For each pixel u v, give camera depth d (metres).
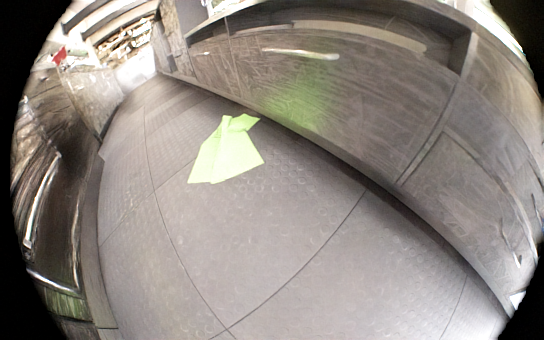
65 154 0.201
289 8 0.304
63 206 0.142
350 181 0.409
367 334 0.173
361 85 0.219
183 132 0.632
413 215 0.323
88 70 0.511
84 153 0.359
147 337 0.142
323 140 0.468
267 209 0.380
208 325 0.208
